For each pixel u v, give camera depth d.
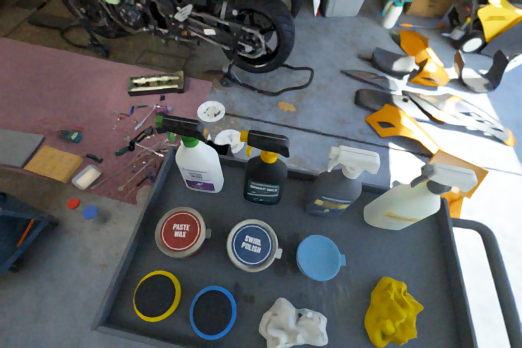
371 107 1.907
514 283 1.344
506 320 0.494
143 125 1.802
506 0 2.087
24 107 1.858
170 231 0.540
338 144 1.770
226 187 0.656
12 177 1.574
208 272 0.551
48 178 1.572
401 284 0.518
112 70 2.086
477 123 1.834
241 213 0.621
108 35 2.144
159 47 2.261
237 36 1.684
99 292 1.266
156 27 1.711
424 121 1.885
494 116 1.947
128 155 1.672
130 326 0.497
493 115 1.952
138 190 1.547
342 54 2.281
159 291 0.485
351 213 0.629
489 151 1.777
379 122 1.884
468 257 1.404
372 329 0.484
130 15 1.652
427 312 0.524
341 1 2.436
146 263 0.557
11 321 1.195
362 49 2.327
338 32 2.452
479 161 1.732
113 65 2.117
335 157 0.417
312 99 1.983
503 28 2.124
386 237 0.601
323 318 0.490
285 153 0.435
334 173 0.485
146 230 0.594
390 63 2.140
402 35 2.372
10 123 1.780
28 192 1.526
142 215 0.576
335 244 0.589
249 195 0.598
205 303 0.478
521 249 1.436
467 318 0.493
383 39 2.415
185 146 0.477
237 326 0.502
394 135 1.764
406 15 2.640
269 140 0.417
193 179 0.580
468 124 1.827
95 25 2.061
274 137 0.419
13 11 2.485
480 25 2.207
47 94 1.930
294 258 0.571
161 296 0.481
